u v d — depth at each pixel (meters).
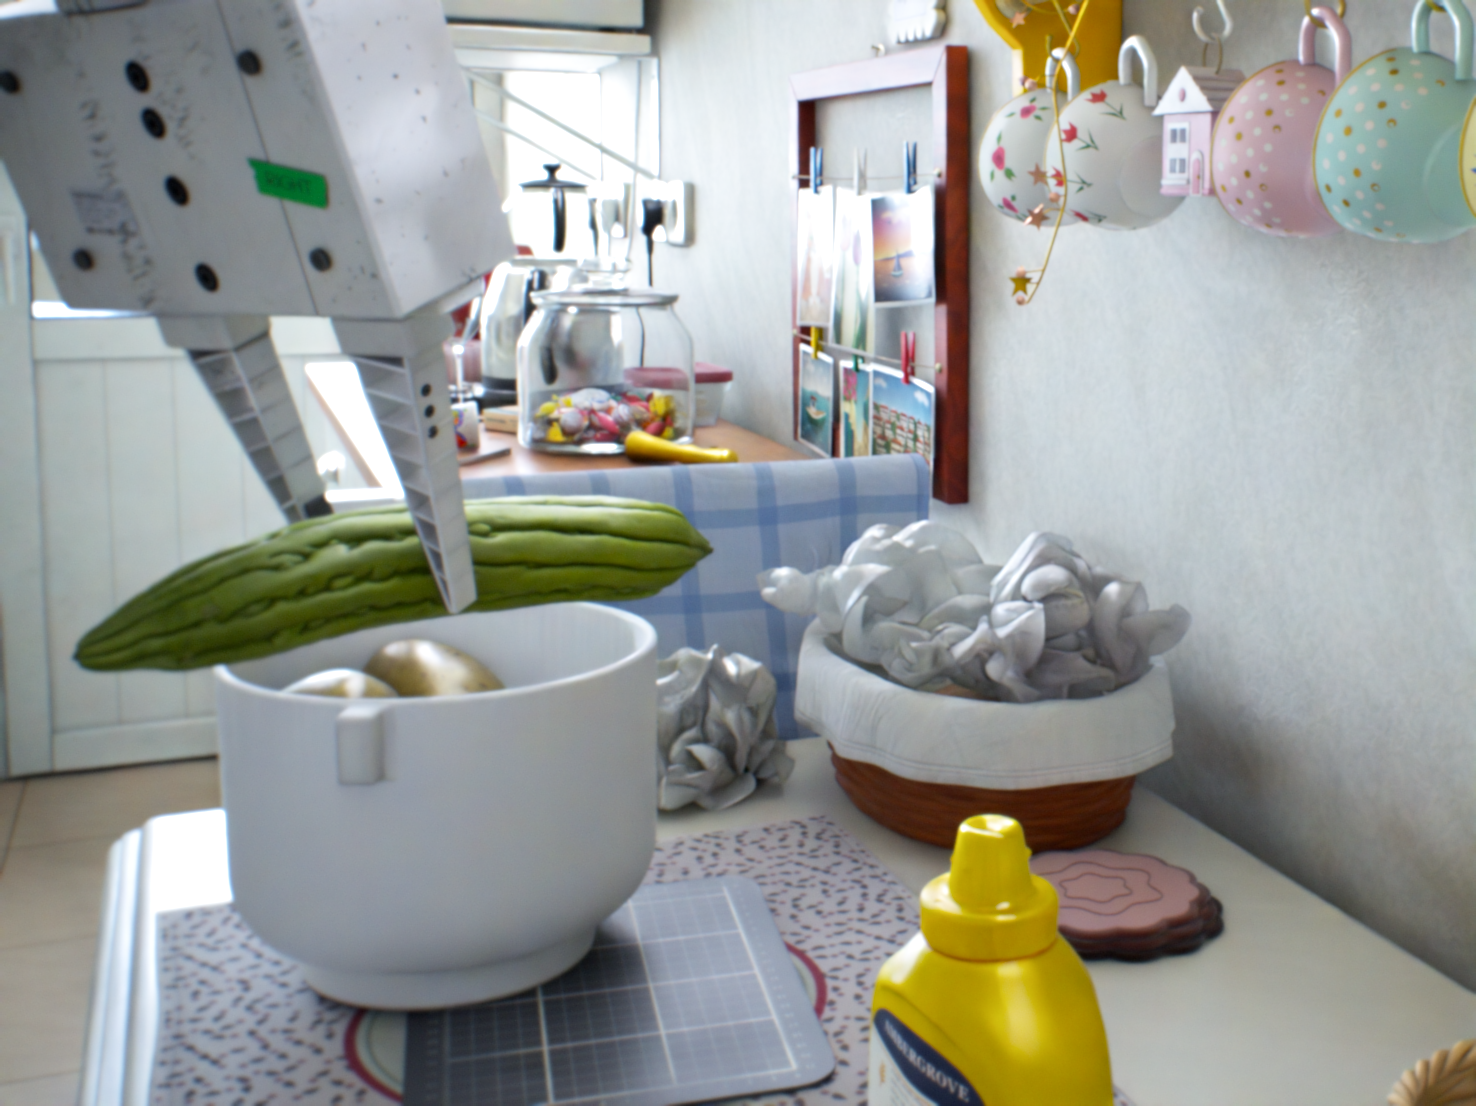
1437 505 0.916
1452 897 0.916
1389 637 0.957
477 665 0.909
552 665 0.943
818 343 1.745
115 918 0.937
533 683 0.946
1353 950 0.892
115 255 0.477
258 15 0.411
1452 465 0.904
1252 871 0.996
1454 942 0.916
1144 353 1.192
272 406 0.510
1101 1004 0.828
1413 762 0.942
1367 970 0.869
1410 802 0.945
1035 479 1.355
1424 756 0.934
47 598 3.354
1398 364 0.941
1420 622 0.932
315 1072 0.749
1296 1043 0.792
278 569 0.484
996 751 0.967
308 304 0.449
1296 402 1.030
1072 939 0.877
